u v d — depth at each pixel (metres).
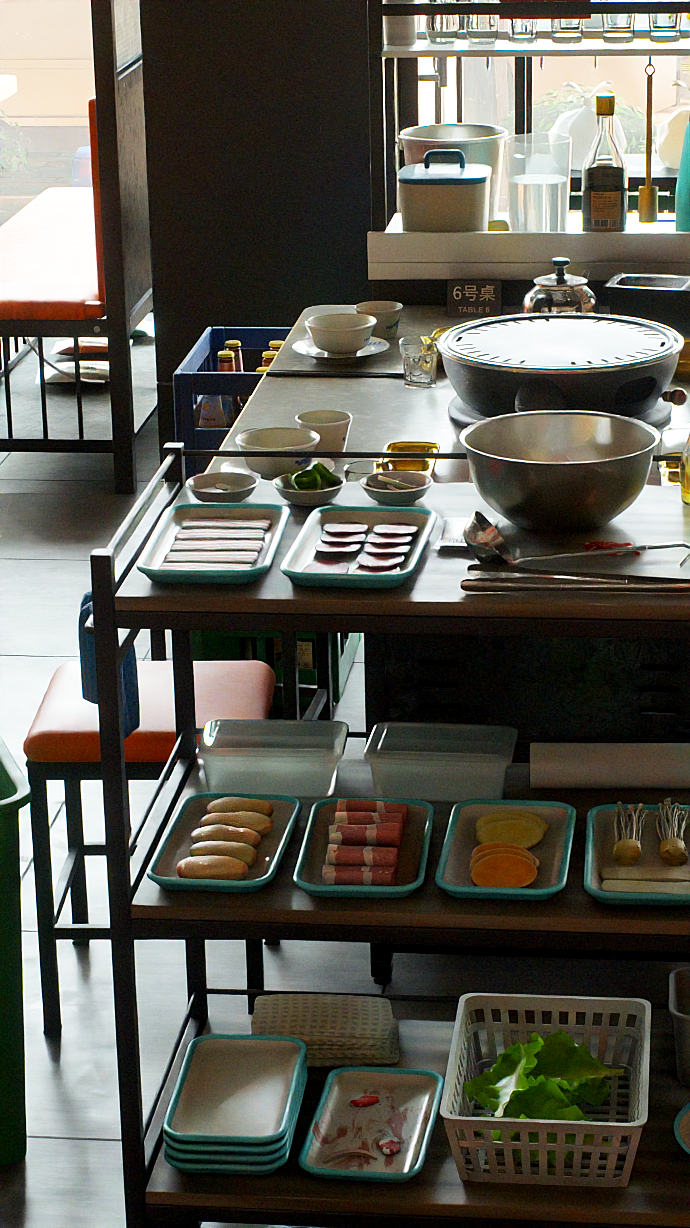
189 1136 3.100
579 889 2.996
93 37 5.982
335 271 6.089
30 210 7.212
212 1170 3.119
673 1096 3.275
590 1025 3.325
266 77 5.971
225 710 3.728
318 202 6.045
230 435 3.891
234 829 3.100
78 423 6.289
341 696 4.988
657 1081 3.310
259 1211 3.086
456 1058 3.200
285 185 6.041
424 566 2.944
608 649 3.727
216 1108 3.188
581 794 3.248
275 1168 3.108
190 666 3.337
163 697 3.761
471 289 4.568
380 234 4.645
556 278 4.331
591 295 4.336
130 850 3.029
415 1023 3.465
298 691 4.342
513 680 3.757
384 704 3.786
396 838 3.034
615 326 4.010
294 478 3.164
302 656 4.962
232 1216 3.092
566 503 2.987
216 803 3.181
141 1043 3.774
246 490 3.162
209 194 6.067
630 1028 3.318
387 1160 3.139
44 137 9.788
